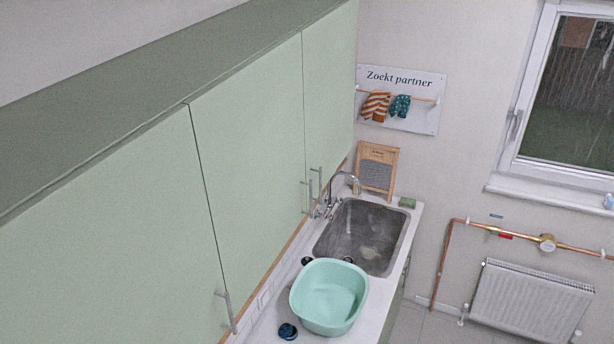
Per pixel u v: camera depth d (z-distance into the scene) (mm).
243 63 917
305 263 2075
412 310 2887
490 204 2280
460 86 2008
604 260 2165
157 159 704
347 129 1720
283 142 1163
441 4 1849
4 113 737
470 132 2110
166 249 781
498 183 2223
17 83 783
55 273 564
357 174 2473
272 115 1064
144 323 768
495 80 1923
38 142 643
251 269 1152
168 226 771
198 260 892
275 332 1763
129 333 734
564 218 2137
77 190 569
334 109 1509
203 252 903
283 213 1278
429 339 2696
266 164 1094
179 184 774
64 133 665
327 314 1825
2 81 757
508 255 2406
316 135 1395
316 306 1862
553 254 2276
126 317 718
